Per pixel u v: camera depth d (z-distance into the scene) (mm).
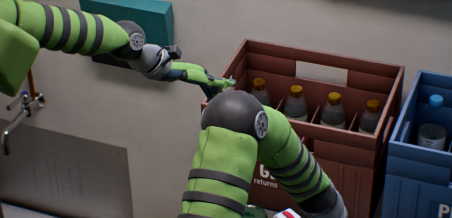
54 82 2804
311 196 1788
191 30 2518
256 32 2446
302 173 1705
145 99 2710
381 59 2354
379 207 2276
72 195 3044
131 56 1819
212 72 2569
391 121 2242
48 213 3136
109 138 2847
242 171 1480
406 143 2255
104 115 2803
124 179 2917
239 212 1473
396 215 2139
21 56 1195
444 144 2283
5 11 1628
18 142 3000
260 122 1510
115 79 2710
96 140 2872
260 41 2379
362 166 2104
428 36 2272
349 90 2362
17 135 2984
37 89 2845
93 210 3047
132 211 2982
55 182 3040
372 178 2114
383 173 2274
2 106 2940
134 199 2952
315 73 2449
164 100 2686
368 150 2075
